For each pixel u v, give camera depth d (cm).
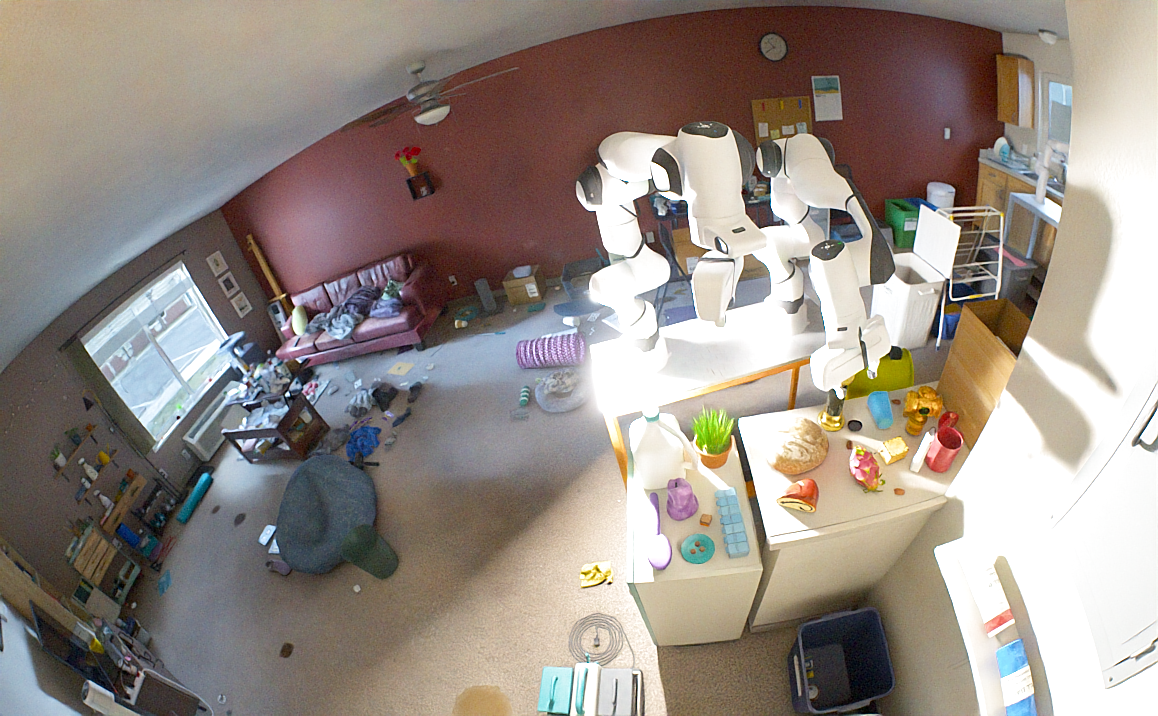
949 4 142.5
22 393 136.3
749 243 51.2
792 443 92.8
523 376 320.1
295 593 194.6
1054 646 23.8
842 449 93.7
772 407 226.5
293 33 87.2
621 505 203.9
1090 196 22.1
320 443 307.0
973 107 243.4
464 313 443.6
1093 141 18.0
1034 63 153.6
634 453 106.7
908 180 315.2
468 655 153.5
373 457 286.0
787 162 81.9
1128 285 18.2
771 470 96.6
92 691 48.5
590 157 355.6
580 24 246.4
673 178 55.8
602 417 260.7
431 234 417.4
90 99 37.6
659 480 110.9
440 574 193.3
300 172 374.5
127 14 26.0
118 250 194.7
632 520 108.2
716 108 313.0
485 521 216.5
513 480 236.7
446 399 322.5
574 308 385.6
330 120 278.3
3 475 99.4
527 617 165.0
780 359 123.0
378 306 397.2
